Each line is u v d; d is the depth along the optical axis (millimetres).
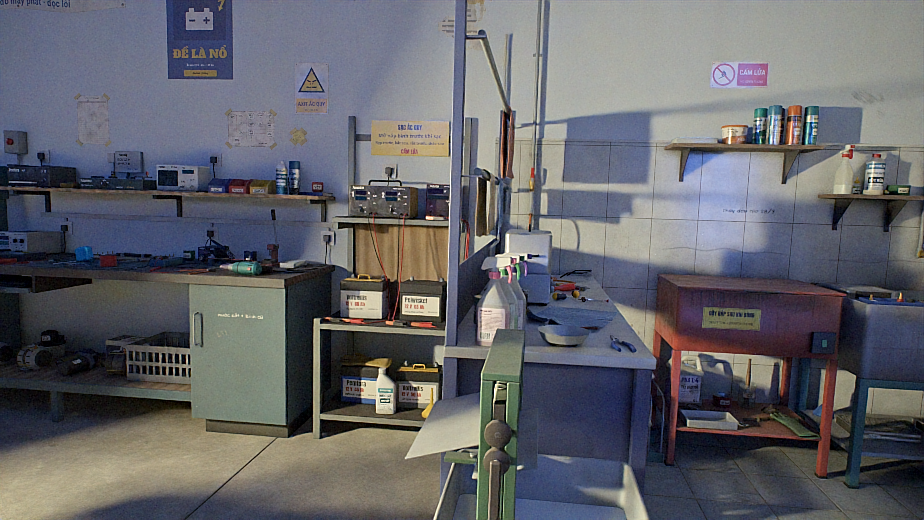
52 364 3423
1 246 3418
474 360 1616
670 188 3203
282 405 2910
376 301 3083
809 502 2513
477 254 2331
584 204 3269
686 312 2742
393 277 3434
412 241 3398
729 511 2417
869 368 2591
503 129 2768
